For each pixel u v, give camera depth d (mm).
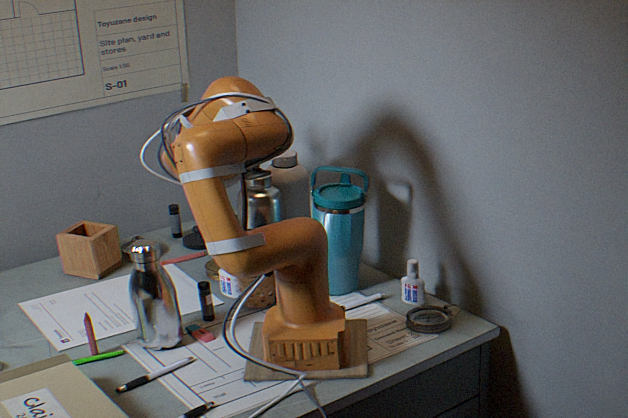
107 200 1763
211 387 1312
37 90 1583
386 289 1677
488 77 1457
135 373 1325
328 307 1406
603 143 1347
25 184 1617
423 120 1581
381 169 1691
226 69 1897
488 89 1464
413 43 1547
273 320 1391
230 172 1282
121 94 1723
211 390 1304
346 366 1393
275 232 1306
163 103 1804
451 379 1536
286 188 1646
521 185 1474
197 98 1863
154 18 1730
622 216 1360
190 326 1466
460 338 1523
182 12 1774
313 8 1698
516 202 1491
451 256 1630
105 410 1126
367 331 1521
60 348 1363
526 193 1471
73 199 1704
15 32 1519
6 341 1366
